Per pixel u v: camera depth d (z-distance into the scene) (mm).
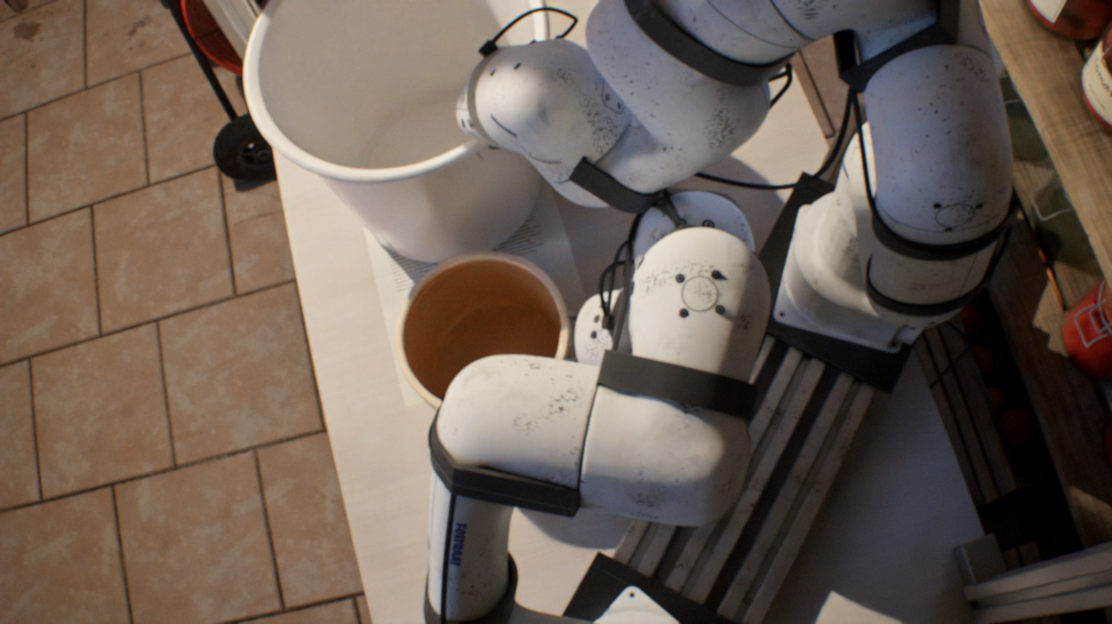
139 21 2403
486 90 673
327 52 1008
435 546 584
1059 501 1354
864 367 959
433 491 572
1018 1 923
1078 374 1049
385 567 984
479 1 990
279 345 2062
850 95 571
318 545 1911
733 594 904
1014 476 1184
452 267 951
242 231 2163
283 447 1986
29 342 2124
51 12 2455
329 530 1920
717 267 535
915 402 988
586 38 607
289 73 958
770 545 916
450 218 966
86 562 1939
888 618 919
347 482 1017
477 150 835
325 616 1862
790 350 978
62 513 1980
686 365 524
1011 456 1304
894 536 945
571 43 645
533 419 534
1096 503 999
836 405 955
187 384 2052
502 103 644
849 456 977
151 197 2217
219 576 1907
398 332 927
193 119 2279
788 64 600
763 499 971
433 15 1034
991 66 536
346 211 1123
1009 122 1162
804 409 958
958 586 921
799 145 1097
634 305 557
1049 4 873
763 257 1007
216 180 2214
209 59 2335
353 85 1074
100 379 2077
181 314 2116
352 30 1016
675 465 520
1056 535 1152
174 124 2280
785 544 915
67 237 2207
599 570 918
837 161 1042
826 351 968
